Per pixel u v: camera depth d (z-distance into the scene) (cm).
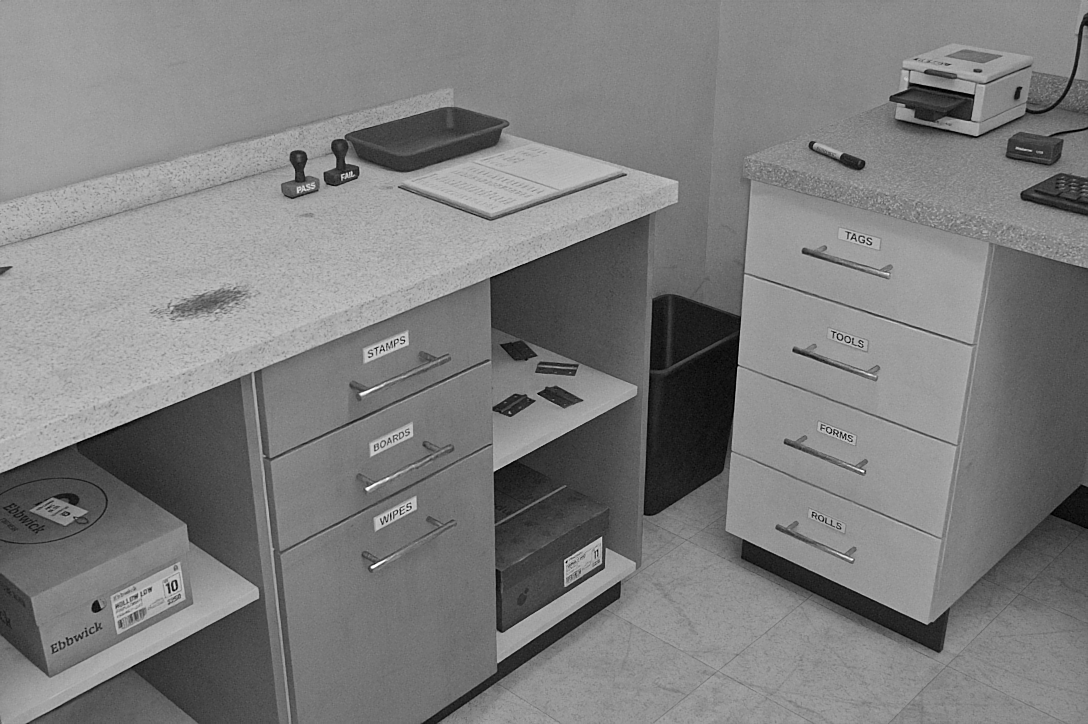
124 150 206.5
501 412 231.0
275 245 194.3
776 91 307.4
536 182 217.0
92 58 197.9
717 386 292.7
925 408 226.8
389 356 186.2
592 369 246.8
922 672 245.9
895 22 281.3
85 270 185.6
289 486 179.6
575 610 246.2
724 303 339.1
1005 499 252.2
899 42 282.1
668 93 305.6
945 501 230.2
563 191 214.0
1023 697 239.7
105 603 173.1
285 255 190.7
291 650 189.8
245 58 217.8
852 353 233.4
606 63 286.0
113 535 173.9
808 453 242.1
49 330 167.7
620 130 296.6
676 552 280.7
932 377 223.8
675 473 293.1
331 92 233.1
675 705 237.7
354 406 184.1
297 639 190.0
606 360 244.3
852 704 238.0
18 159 194.2
